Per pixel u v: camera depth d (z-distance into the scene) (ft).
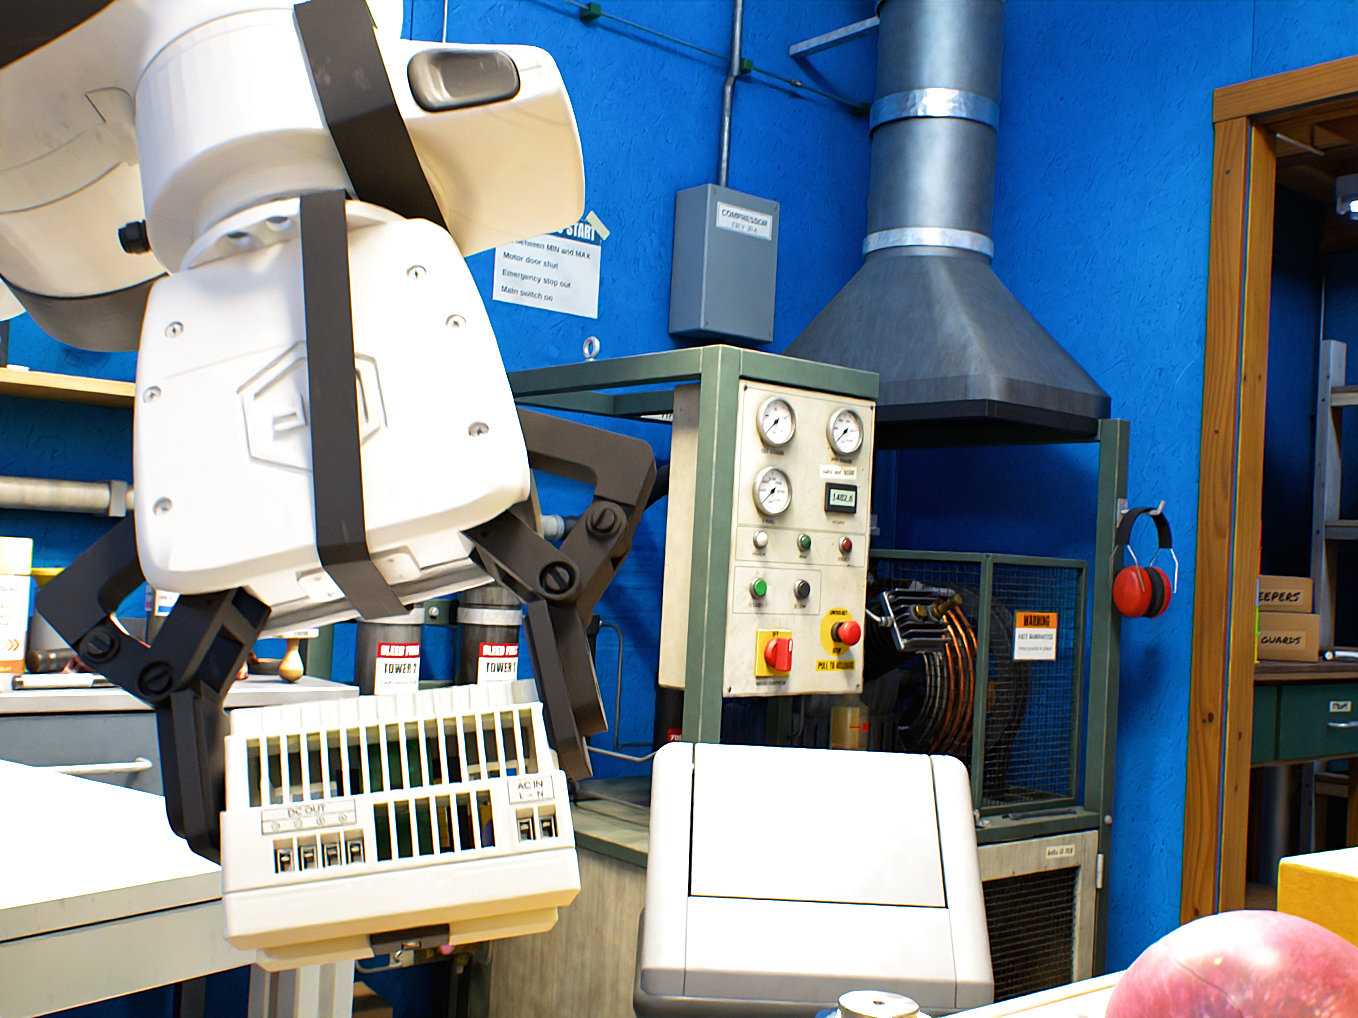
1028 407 8.254
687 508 6.842
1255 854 13.233
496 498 1.176
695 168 9.728
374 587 1.216
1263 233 8.910
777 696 7.509
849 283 9.209
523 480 1.199
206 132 1.281
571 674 1.172
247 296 1.263
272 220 1.329
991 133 9.010
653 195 9.494
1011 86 10.238
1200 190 9.031
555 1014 7.233
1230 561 8.716
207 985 7.598
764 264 9.665
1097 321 9.562
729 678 6.595
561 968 7.217
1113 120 9.560
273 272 1.273
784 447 6.804
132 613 7.317
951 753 8.770
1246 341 8.793
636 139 9.395
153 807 2.776
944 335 8.407
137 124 1.377
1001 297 8.782
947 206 8.828
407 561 1.239
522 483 1.195
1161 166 9.257
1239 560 8.772
